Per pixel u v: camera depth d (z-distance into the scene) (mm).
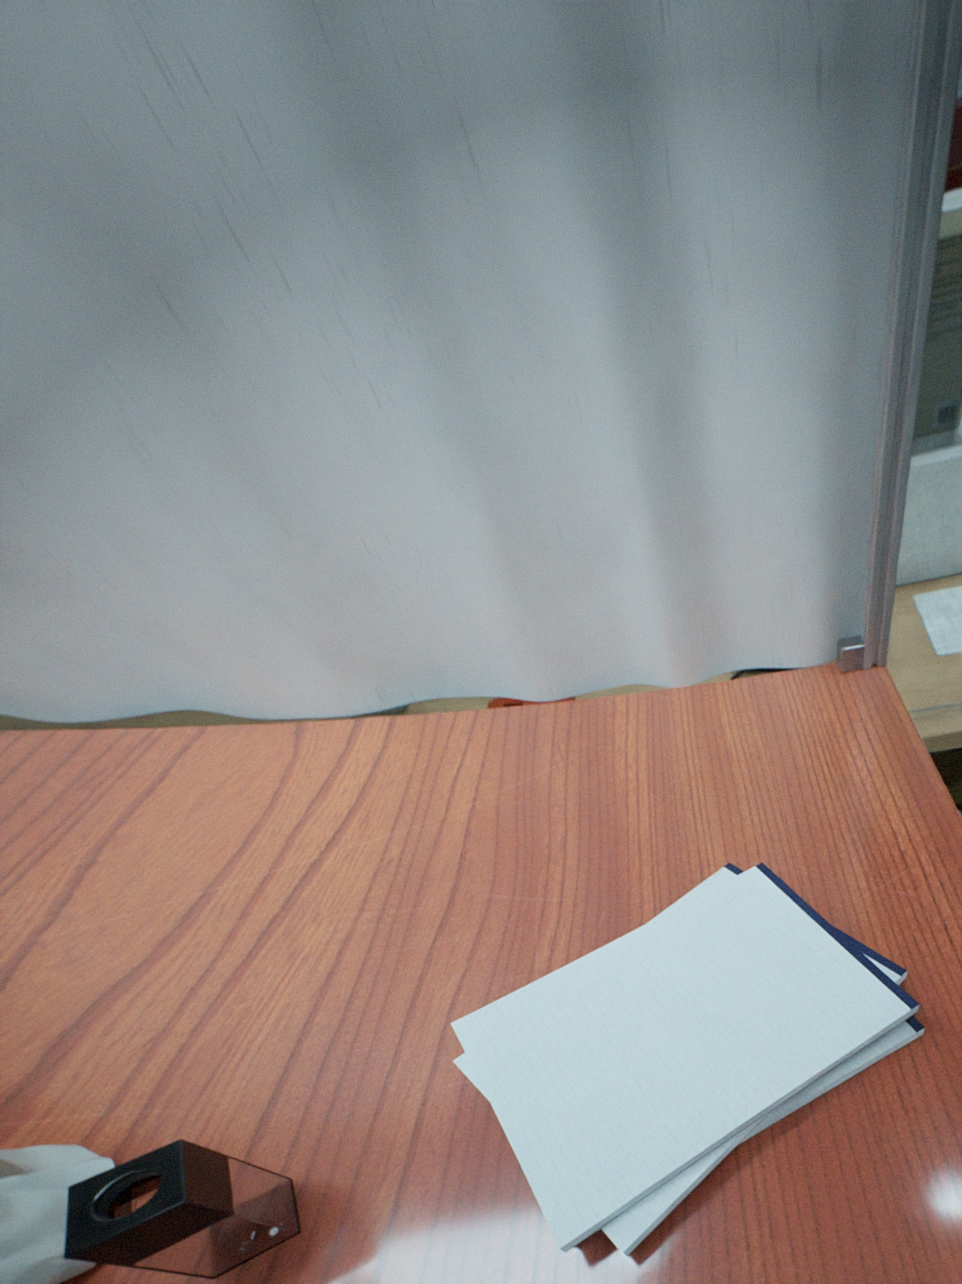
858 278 561
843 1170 390
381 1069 464
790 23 480
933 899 525
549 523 649
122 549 641
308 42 472
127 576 657
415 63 484
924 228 522
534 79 480
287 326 555
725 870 538
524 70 479
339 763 706
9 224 521
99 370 564
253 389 584
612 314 546
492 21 470
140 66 485
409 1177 412
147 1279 390
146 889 596
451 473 606
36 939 564
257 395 587
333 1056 474
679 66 492
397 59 483
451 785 674
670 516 644
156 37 477
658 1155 373
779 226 530
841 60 494
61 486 609
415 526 645
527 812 640
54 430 585
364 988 512
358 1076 462
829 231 538
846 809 607
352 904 573
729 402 599
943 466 1108
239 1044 487
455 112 494
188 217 525
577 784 664
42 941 562
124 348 559
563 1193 364
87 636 715
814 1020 423
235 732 747
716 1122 383
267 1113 449
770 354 575
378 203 511
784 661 767
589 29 475
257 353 569
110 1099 466
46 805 673
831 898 536
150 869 612
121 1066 482
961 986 469
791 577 697
